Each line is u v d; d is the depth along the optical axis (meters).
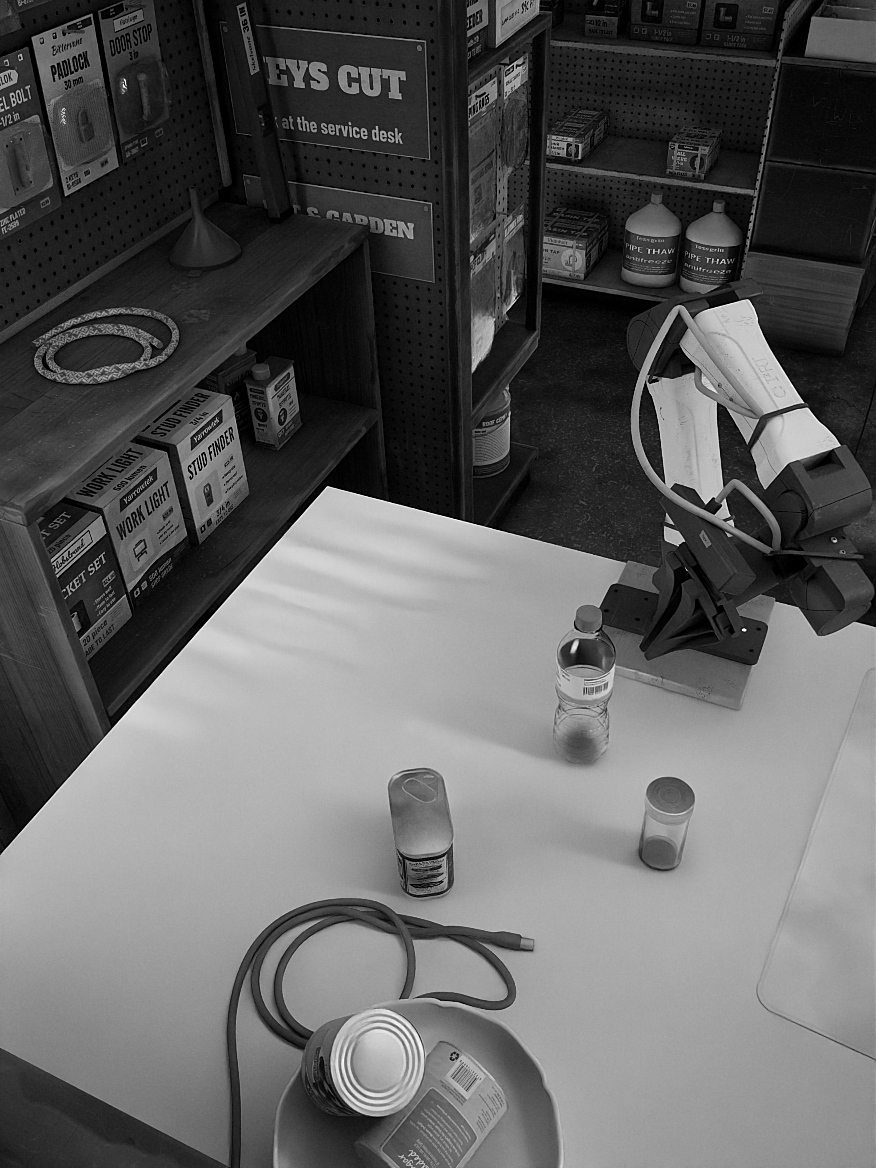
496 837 1.102
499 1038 0.905
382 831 1.112
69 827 1.128
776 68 2.930
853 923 1.014
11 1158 0.399
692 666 1.254
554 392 3.241
